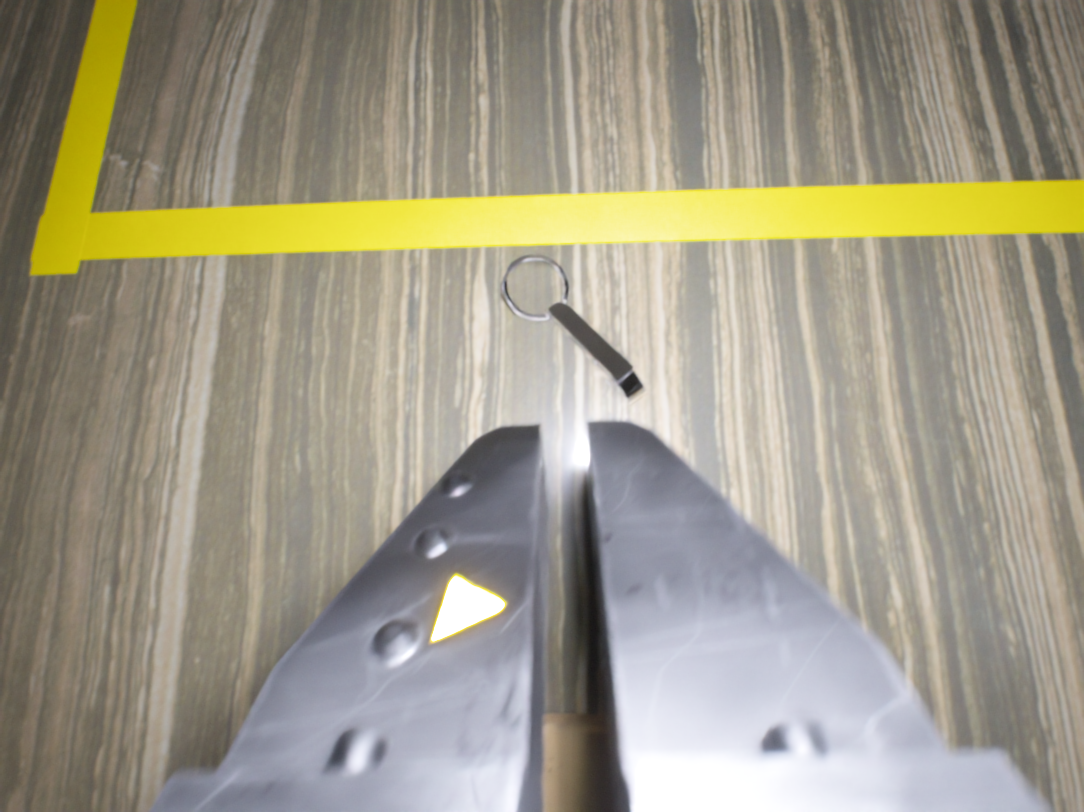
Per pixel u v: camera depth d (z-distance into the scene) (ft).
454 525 0.264
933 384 0.692
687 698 0.173
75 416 0.761
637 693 0.176
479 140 0.817
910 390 0.692
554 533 0.683
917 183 0.755
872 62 0.803
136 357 0.775
